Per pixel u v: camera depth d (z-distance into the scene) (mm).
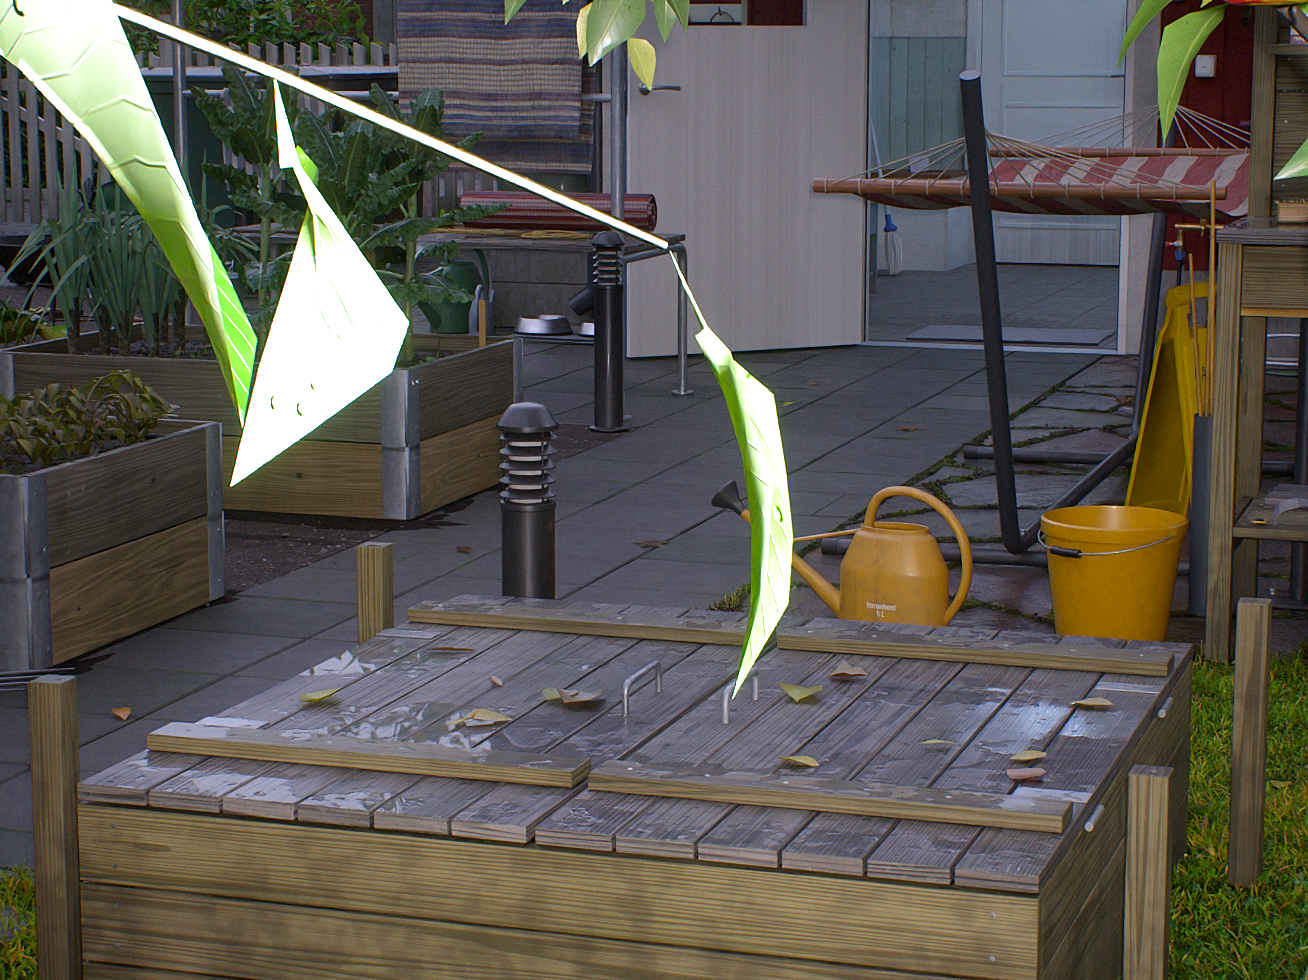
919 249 14473
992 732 3616
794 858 3089
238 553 6610
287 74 343
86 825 3373
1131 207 6317
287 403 395
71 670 5381
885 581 5638
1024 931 3018
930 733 3611
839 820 3211
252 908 3318
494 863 3207
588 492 7486
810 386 9744
